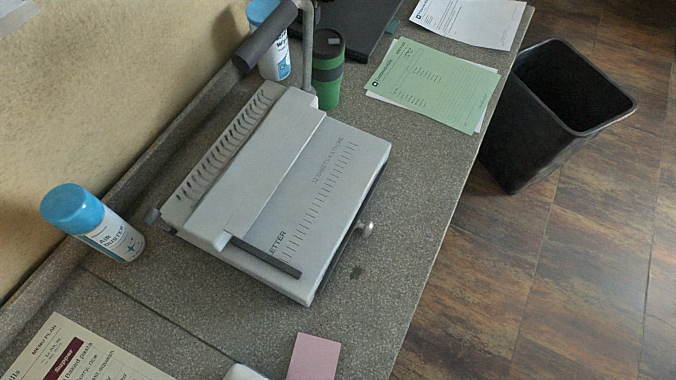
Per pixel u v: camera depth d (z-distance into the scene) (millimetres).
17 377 607
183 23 718
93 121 628
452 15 1044
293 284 621
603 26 2161
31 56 500
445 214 753
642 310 1405
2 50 468
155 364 618
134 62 653
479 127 858
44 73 524
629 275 1468
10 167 537
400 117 871
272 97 765
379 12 999
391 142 836
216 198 640
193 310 659
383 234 731
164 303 664
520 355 1325
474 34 1008
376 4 1015
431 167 806
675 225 1572
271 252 647
